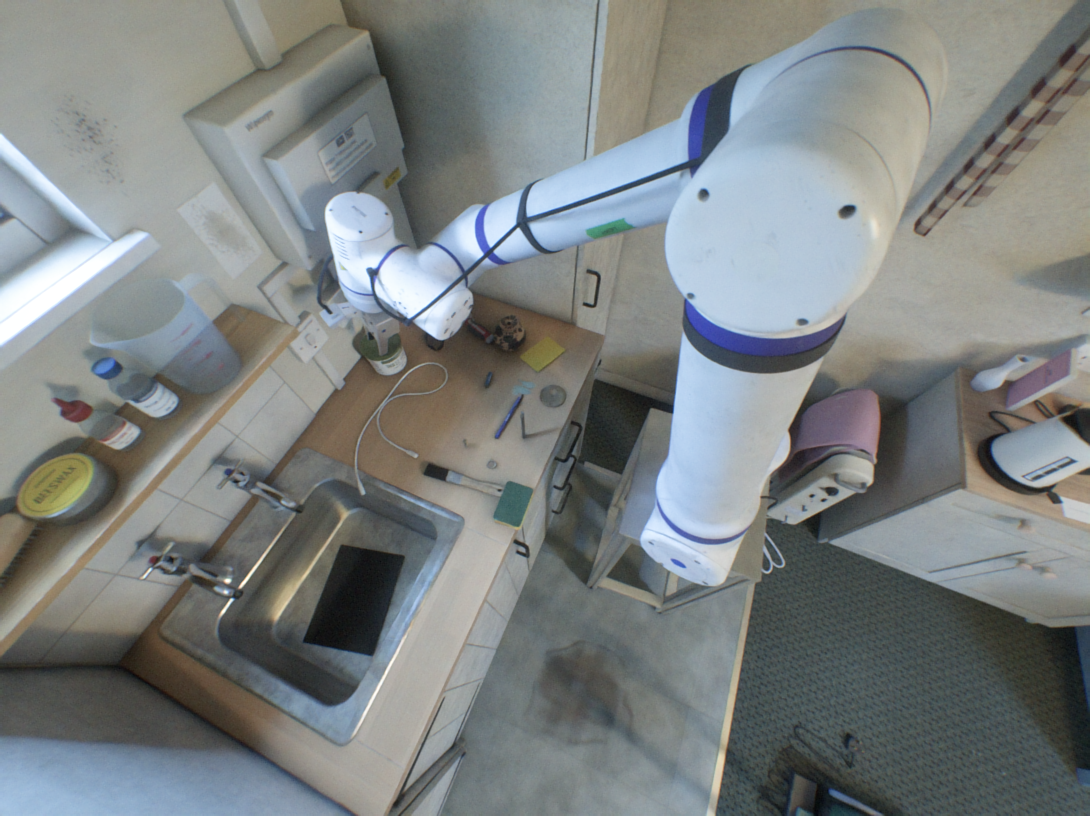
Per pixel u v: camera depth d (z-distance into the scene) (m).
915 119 0.266
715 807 1.393
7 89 0.470
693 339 0.391
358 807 0.719
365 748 0.758
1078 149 0.890
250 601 0.927
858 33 0.298
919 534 1.455
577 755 1.462
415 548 1.097
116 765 0.567
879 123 0.243
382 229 0.657
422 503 0.976
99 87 0.536
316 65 0.700
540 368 1.162
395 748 0.758
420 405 1.111
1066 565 1.271
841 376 1.606
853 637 1.638
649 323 1.781
